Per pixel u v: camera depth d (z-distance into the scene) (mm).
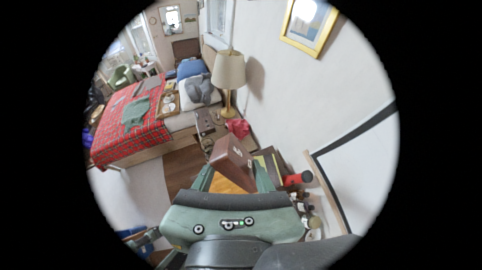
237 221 57
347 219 196
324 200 316
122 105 889
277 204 74
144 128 787
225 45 621
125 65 1414
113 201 700
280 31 259
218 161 152
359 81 134
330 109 235
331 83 203
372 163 135
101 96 1137
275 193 88
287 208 68
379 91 100
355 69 131
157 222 777
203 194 83
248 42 446
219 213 64
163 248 622
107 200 666
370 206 129
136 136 753
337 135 235
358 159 172
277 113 476
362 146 158
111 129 698
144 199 874
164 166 1158
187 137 1163
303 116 341
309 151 359
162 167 1141
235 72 479
